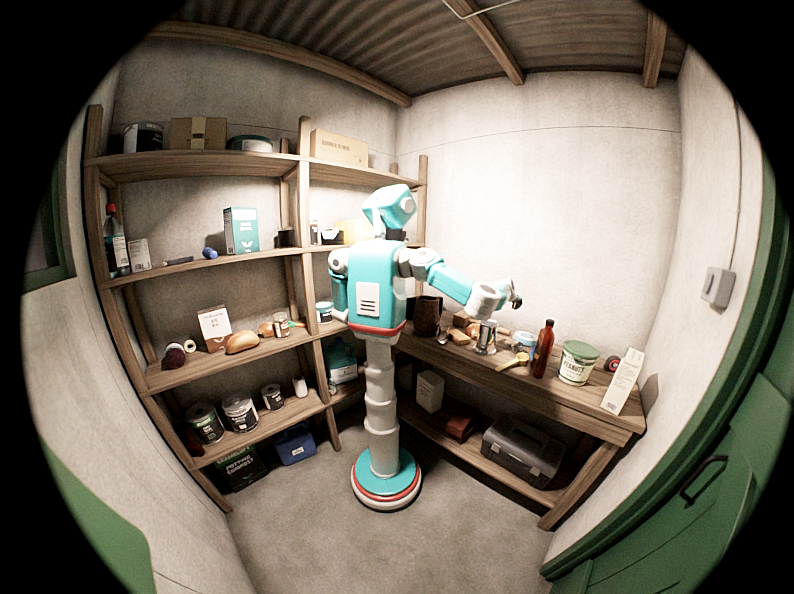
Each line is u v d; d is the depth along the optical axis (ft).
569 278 2.973
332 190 3.787
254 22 1.253
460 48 2.062
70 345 0.659
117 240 1.247
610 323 2.679
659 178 1.717
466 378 3.001
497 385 2.688
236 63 1.744
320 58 2.258
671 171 1.573
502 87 2.623
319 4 1.244
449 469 4.004
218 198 2.453
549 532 2.581
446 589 1.979
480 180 3.485
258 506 2.854
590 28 1.025
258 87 2.163
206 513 1.916
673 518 0.757
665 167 1.610
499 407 4.390
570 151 2.399
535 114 2.501
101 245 1.056
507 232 3.456
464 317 3.808
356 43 2.065
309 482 3.523
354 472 3.483
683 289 1.490
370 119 3.777
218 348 2.663
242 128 2.301
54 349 0.487
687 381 1.107
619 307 2.545
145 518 0.794
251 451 3.174
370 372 2.622
